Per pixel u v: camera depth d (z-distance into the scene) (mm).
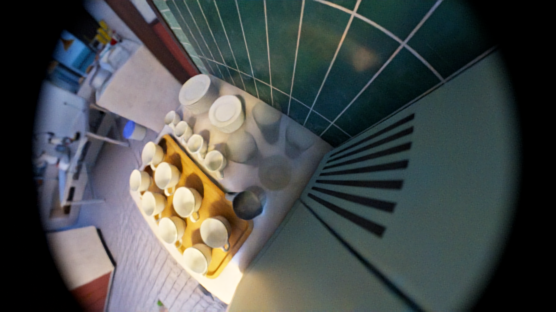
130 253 936
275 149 350
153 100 1000
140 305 714
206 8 134
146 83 822
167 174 310
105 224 992
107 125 1322
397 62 80
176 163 337
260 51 192
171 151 346
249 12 122
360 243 61
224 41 207
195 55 346
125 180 1185
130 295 733
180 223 265
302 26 113
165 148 349
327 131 301
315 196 198
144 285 833
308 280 75
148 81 830
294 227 192
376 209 67
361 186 98
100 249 747
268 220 309
